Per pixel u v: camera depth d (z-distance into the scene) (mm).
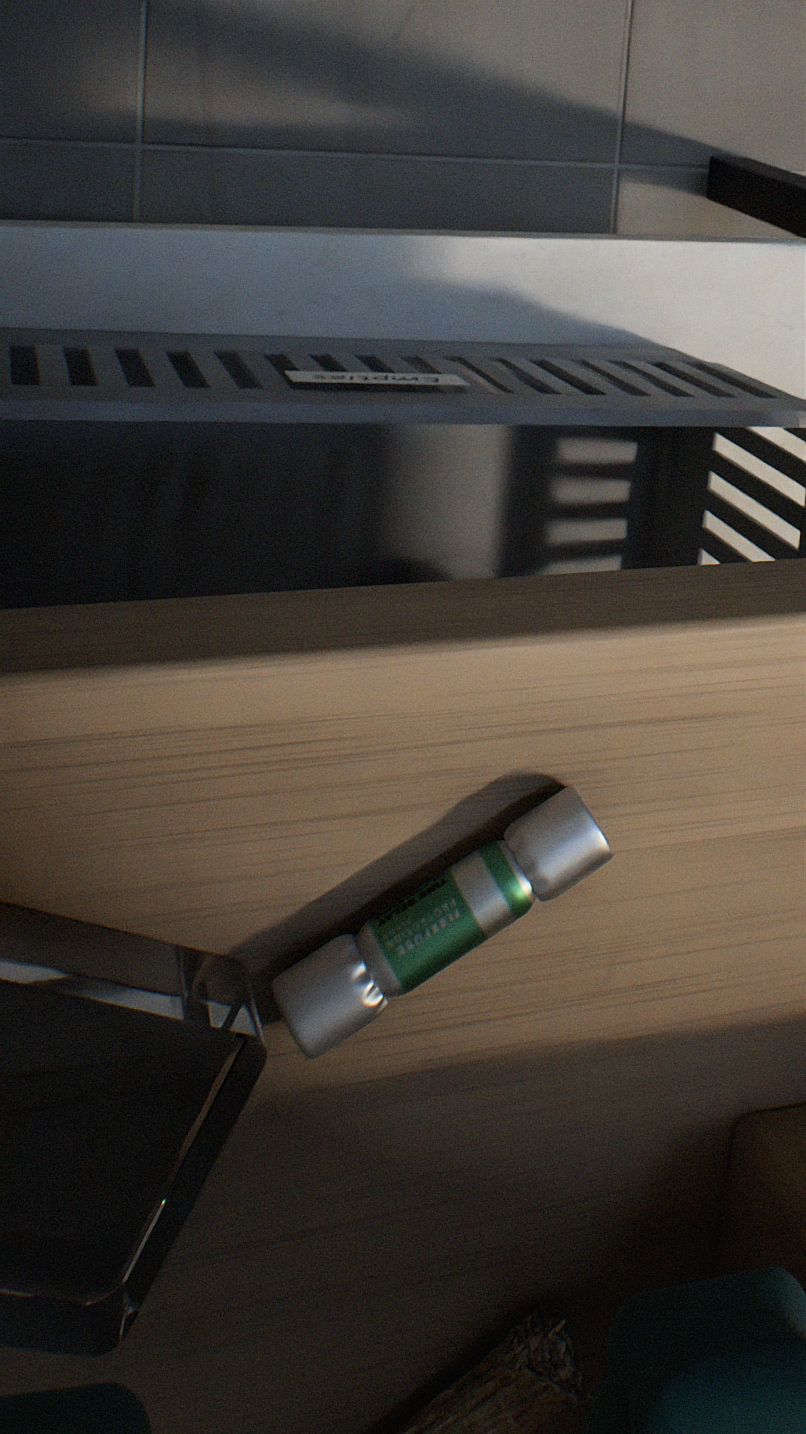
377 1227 270
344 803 254
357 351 750
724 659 277
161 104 986
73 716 236
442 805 261
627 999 281
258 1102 258
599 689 268
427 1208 273
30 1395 115
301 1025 244
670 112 1116
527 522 843
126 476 760
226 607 262
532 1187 280
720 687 277
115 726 238
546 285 828
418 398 651
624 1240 290
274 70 1008
